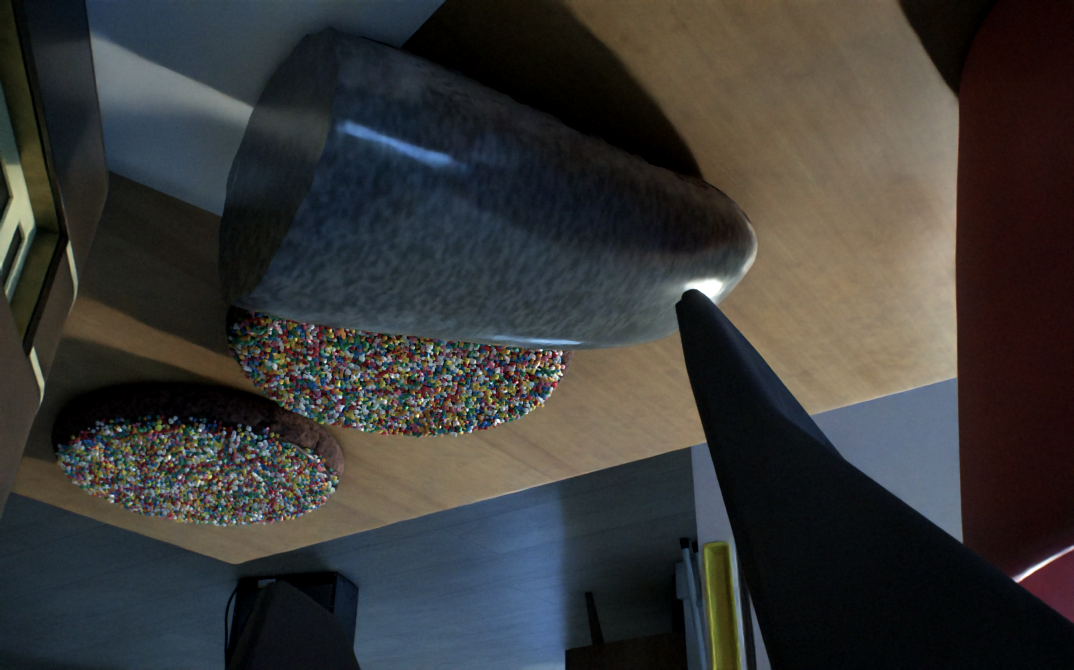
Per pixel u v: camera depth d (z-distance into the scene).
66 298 0.183
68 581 2.928
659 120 0.196
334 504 0.370
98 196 0.194
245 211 0.178
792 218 0.224
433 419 0.282
